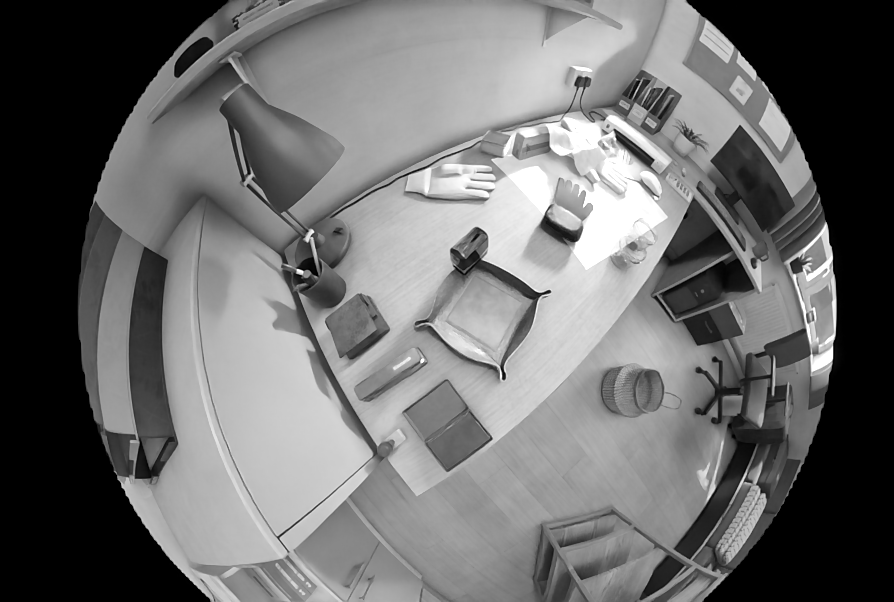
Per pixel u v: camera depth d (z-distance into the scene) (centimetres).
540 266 45.9
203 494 8.4
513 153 56.9
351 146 42.0
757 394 49.3
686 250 113.6
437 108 46.3
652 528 69.2
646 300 120.4
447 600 62.4
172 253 18.4
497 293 43.5
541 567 66.6
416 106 42.6
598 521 74.1
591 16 18.2
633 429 95.6
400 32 23.3
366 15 16.7
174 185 16.4
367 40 22.0
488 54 36.5
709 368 102.1
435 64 34.1
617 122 60.6
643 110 66.8
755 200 39.7
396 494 89.6
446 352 40.6
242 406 16.6
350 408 40.0
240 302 25.5
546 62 44.7
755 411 46.6
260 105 12.3
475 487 91.0
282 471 15.9
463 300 43.2
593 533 71.6
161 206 15.9
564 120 63.7
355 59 24.5
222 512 8.2
